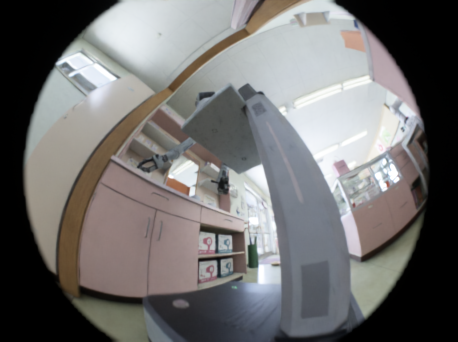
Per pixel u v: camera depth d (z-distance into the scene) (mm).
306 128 2098
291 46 859
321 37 526
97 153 388
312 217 135
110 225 361
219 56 1121
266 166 251
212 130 532
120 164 509
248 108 411
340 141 2254
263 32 751
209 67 1259
